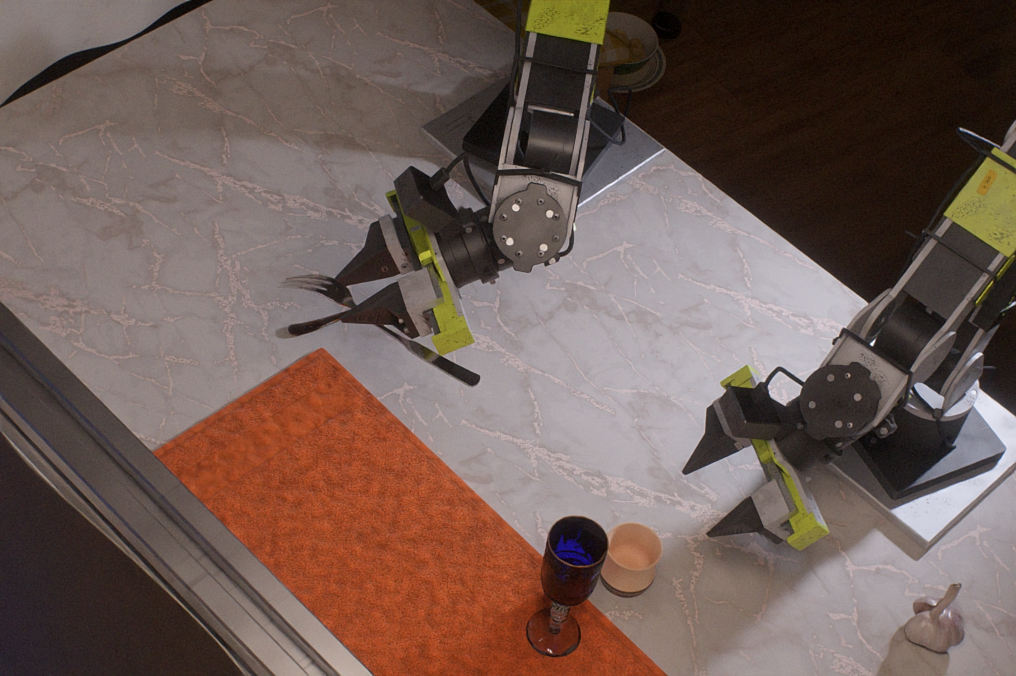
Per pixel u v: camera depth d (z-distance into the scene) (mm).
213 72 2175
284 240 2023
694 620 1778
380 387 1912
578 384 1943
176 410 1865
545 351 1966
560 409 1920
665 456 1897
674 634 1766
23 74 2118
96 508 1013
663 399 1943
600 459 1885
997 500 1909
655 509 1854
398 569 1772
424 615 1743
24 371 1045
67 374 1036
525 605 1762
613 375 1956
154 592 970
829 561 1838
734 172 3449
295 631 951
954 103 3639
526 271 1533
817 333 2025
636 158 2145
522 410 1913
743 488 1882
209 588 961
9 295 1933
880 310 1627
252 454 1836
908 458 1894
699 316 2021
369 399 1895
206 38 2210
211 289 1968
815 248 3350
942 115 3613
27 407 1019
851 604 1809
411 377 1924
